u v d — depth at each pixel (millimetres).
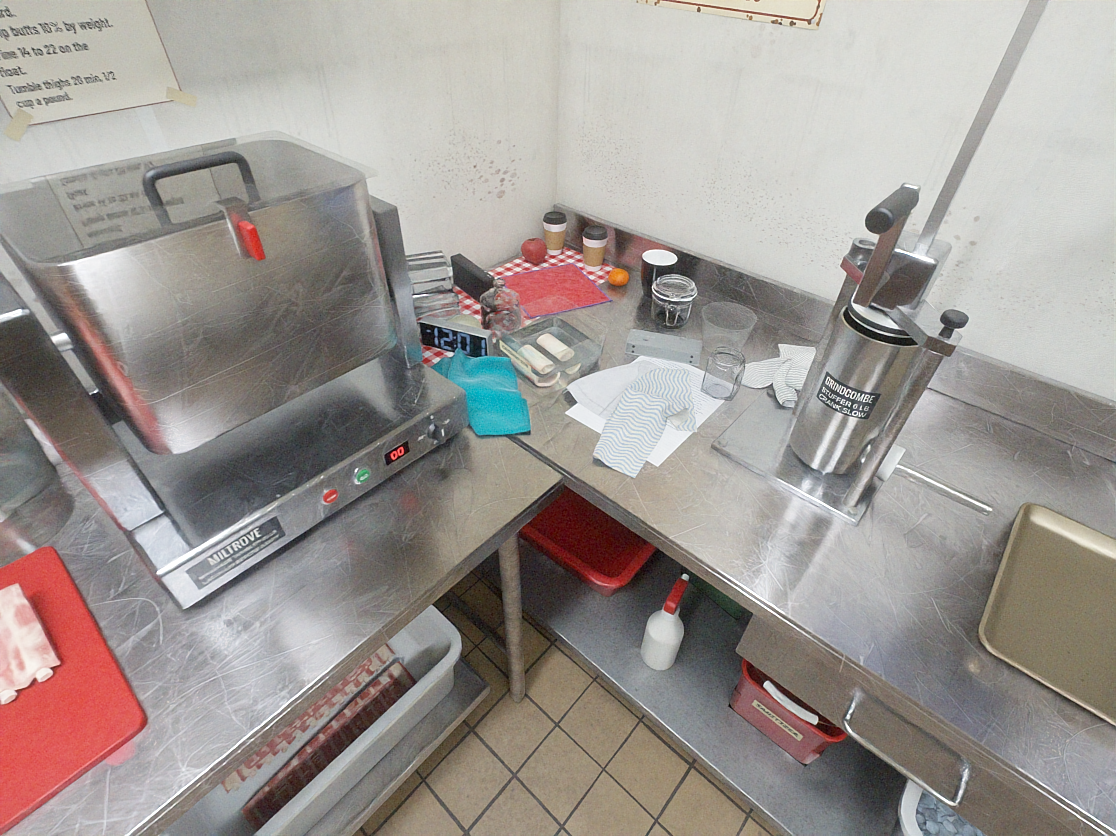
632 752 1443
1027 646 733
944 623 756
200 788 613
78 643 697
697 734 1275
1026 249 954
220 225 591
